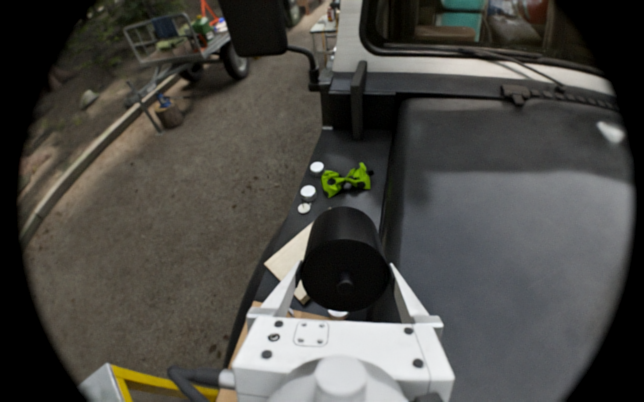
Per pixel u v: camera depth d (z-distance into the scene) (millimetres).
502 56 573
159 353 1411
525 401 268
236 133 2709
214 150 2570
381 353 143
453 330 333
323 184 596
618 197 380
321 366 96
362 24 640
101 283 1748
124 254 1892
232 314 1524
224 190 2193
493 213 421
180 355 1397
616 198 380
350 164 659
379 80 673
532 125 517
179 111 2952
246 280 1654
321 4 5770
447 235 413
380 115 696
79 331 1518
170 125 2933
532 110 539
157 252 1870
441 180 477
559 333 303
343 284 261
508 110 559
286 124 2701
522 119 536
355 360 99
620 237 342
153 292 1666
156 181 2387
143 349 1431
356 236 271
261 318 173
